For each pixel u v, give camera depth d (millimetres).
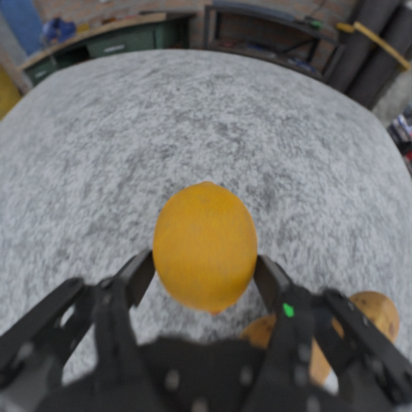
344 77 632
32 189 160
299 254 145
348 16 332
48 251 129
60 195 158
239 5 402
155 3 560
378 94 674
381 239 153
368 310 71
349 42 420
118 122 215
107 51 580
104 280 58
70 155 186
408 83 392
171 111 227
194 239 76
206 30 546
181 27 761
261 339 73
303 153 205
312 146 214
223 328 115
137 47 579
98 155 186
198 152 191
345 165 206
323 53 672
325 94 335
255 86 287
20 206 147
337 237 153
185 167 181
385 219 168
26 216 142
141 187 168
